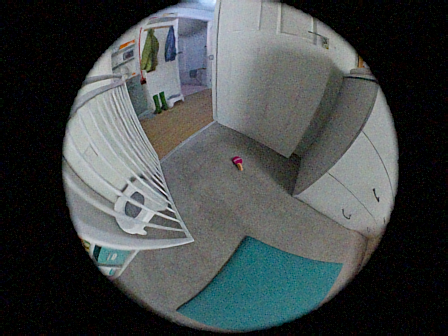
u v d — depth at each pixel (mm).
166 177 687
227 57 525
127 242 76
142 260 288
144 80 854
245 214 576
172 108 1422
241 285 292
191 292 230
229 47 445
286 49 286
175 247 415
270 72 474
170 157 801
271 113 694
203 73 2077
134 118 429
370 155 129
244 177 729
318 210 555
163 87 1269
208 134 994
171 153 826
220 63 593
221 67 620
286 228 514
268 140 875
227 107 903
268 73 486
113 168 141
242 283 301
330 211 439
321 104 483
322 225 488
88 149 143
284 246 443
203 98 1666
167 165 751
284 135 741
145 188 427
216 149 876
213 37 415
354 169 223
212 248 443
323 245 386
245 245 455
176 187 649
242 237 491
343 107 269
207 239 473
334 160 306
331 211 433
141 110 1415
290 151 794
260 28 227
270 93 592
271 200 632
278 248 439
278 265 362
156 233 441
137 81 932
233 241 476
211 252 428
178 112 1310
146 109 1507
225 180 708
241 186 687
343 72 172
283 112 628
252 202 623
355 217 274
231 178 720
